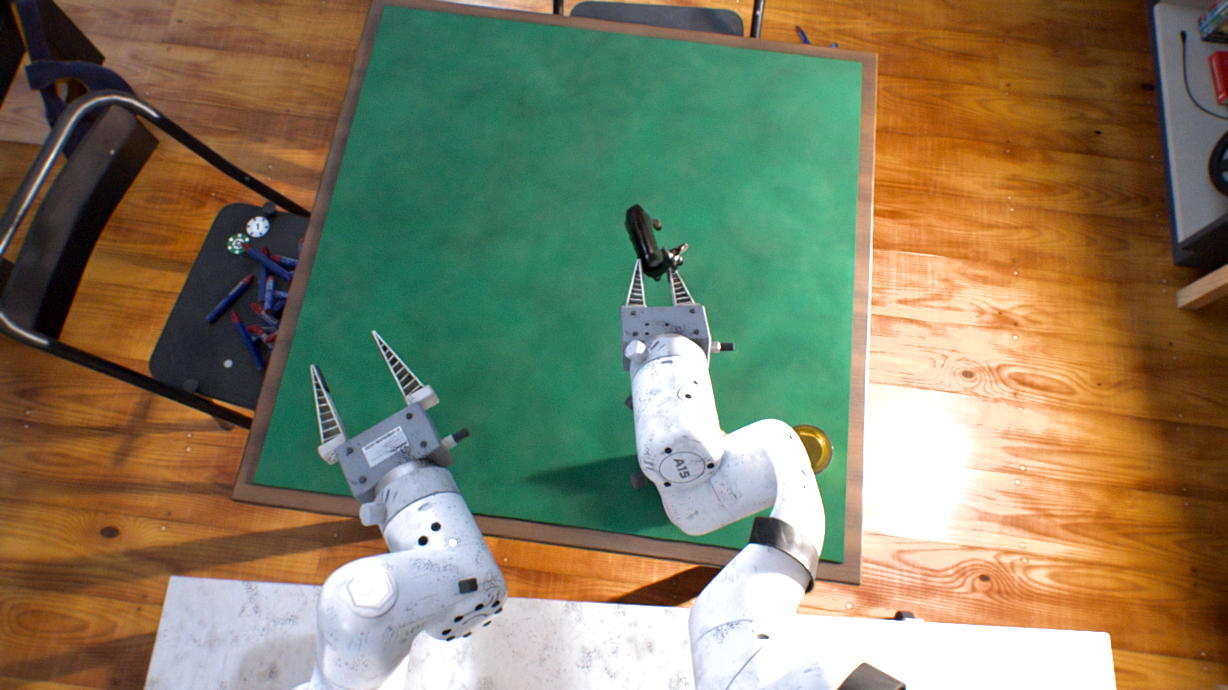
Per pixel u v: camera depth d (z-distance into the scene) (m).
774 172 1.165
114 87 1.910
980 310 1.898
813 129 1.190
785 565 0.627
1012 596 1.691
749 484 0.705
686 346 0.756
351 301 1.090
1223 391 1.844
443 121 1.183
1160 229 1.975
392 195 1.142
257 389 1.340
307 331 1.075
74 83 1.849
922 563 1.709
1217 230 1.767
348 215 1.131
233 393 1.337
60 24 1.878
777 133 1.187
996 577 1.703
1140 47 2.149
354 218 1.130
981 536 1.729
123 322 1.850
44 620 1.642
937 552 1.717
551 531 0.999
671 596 1.679
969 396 1.829
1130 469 1.782
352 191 1.143
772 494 0.707
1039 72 2.117
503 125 1.183
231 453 1.758
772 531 0.631
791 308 1.098
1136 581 1.705
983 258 1.941
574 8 1.601
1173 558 1.722
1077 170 2.024
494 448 1.029
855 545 1.000
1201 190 1.900
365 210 1.134
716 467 0.690
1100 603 1.690
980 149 2.039
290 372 1.056
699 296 1.101
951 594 1.690
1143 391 1.841
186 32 2.110
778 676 0.538
